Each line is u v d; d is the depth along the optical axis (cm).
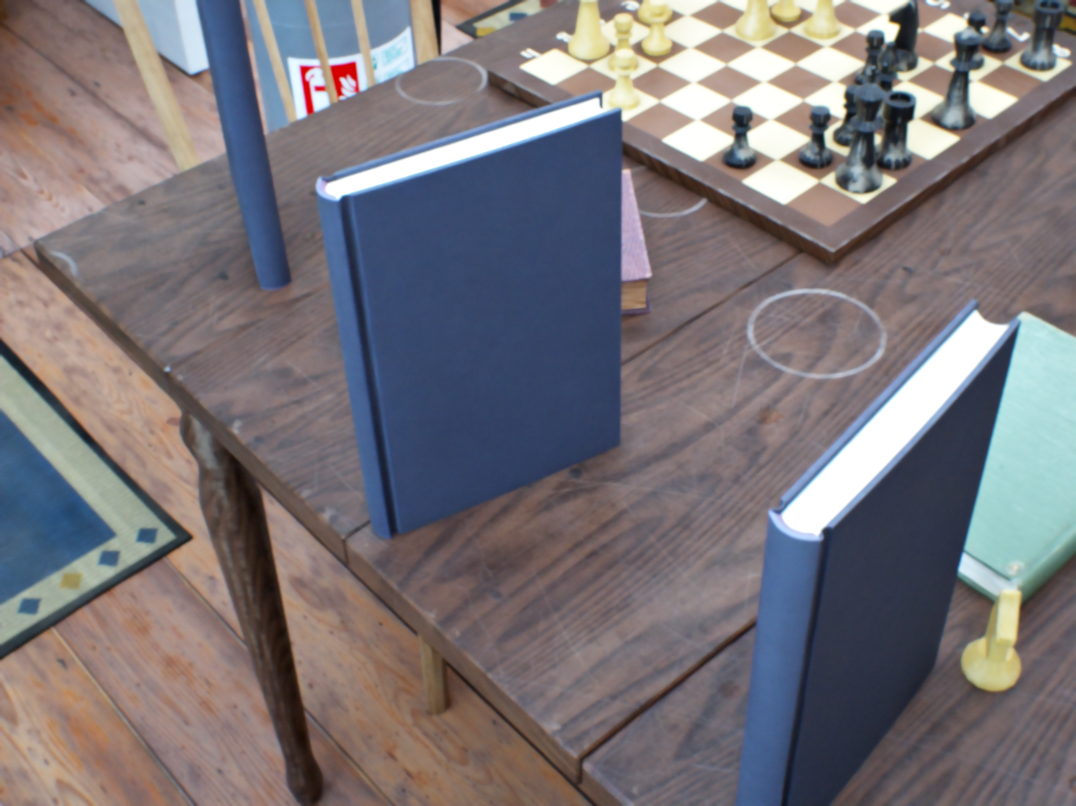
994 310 95.7
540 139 70.1
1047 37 114.0
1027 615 76.8
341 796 154.4
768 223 102.3
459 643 76.8
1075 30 270.2
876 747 71.1
